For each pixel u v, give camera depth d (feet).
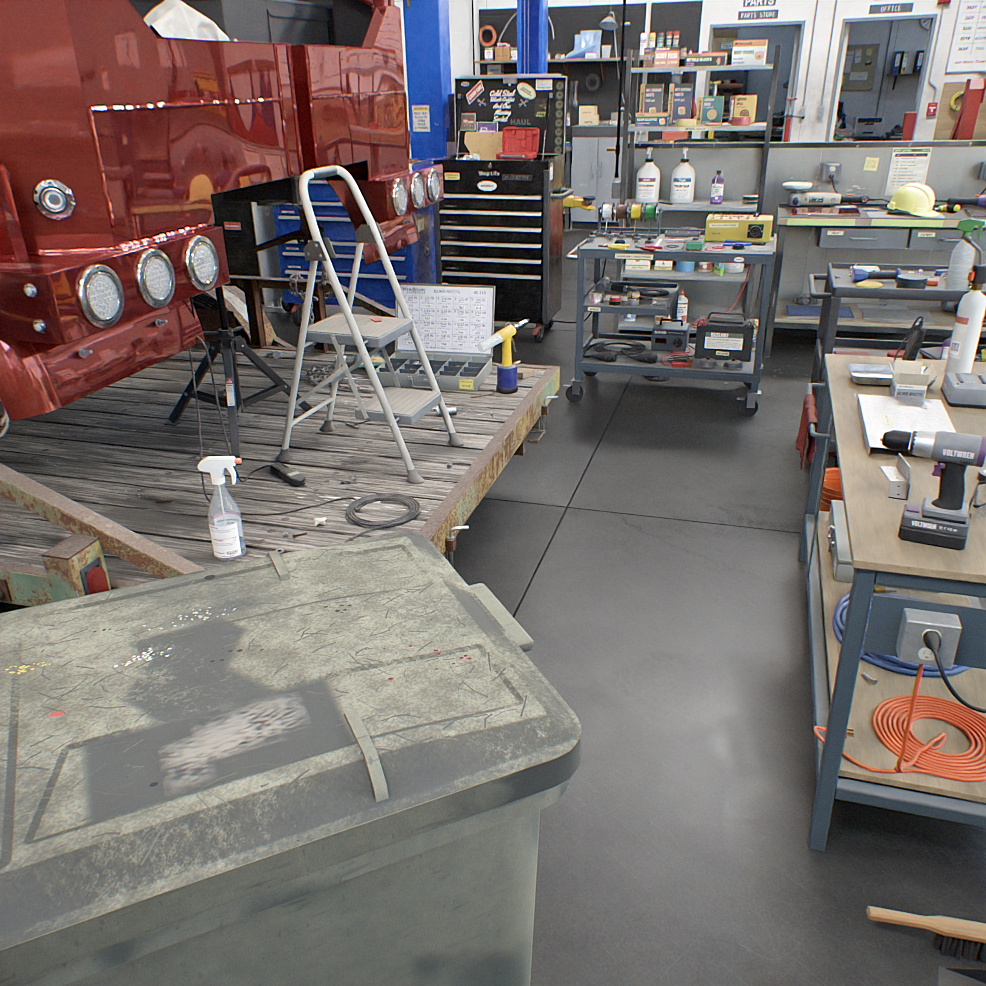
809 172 19.276
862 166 18.963
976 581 5.850
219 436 10.976
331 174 9.298
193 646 3.868
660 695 8.913
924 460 7.503
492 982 3.987
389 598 4.258
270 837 3.033
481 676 3.737
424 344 13.398
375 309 13.768
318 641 3.885
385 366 13.056
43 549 8.413
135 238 7.216
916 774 6.885
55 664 3.770
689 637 9.815
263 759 3.238
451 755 3.315
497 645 3.939
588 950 6.369
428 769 3.270
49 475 10.012
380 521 8.738
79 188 6.787
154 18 7.822
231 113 8.300
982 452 5.825
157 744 3.323
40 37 6.358
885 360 10.047
